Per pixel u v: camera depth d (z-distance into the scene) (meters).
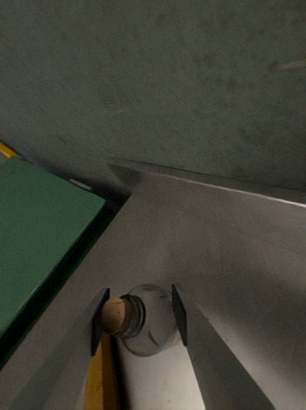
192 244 0.189
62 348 0.056
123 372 0.145
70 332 0.064
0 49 0.162
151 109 0.118
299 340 0.117
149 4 0.069
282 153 0.091
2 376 0.185
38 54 0.137
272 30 0.057
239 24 0.060
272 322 0.127
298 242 0.129
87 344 0.069
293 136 0.081
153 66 0.091
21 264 0.262
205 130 0.107
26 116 0.301
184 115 0.107
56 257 0.240
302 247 0.132
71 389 0.053
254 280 0.147
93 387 0.127
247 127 0.090
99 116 0.164
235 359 0.050
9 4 0.110
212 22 0.063
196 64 0.078
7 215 0.393
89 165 0.343
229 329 0.134
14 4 0.108
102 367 0.135
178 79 0.089
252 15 0.057
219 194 0.135
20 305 0.213
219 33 0.065
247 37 0.062
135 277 0.192
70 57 0.119
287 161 0.094
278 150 0.091
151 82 0.100
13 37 0.136
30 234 0.304
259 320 0.130
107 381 0.130
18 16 0.114
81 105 0.165
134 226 0.239
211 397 0.051
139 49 0.087
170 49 0.079
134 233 0.232
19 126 0.402
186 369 0.130
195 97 0.092
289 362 0.113
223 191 0.128
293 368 0.110
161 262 0.191
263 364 0.116
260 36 0.060
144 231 0.227
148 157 0.178
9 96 0.262
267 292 0.139
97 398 0.122
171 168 0.164
